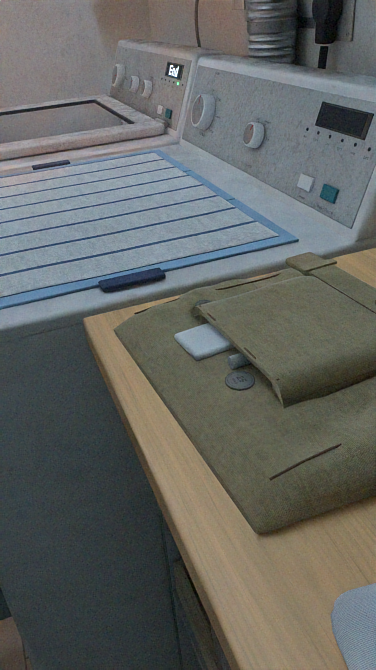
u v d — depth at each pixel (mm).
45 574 829
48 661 933
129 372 524
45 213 917
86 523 808
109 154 1276
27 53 1931
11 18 1866
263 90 957
